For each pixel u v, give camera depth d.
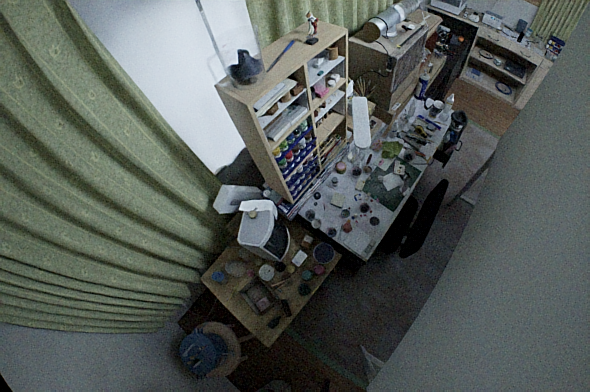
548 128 0.573
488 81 2.635
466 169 2.081
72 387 0.370
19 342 0.303
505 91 2.541
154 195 0.823
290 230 1.329
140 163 0.660
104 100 0.503
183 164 0.883
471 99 2.555
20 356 0.270
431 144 1.397
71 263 0.542
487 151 2.173
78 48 0.377
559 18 1.702
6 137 0.286
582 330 0.158
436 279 1.613
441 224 1.833
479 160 2.124
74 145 0.466
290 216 1.158
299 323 1.505
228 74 0.572
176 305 1.173
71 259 0.551
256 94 0.598
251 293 1.147
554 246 0.312
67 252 0.536
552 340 0.193
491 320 0.362
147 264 0.865
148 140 0.695
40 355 0.350
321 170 1.220
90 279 0.601
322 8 1.002
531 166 0.591
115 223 0.668
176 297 1.172
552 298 0.245
